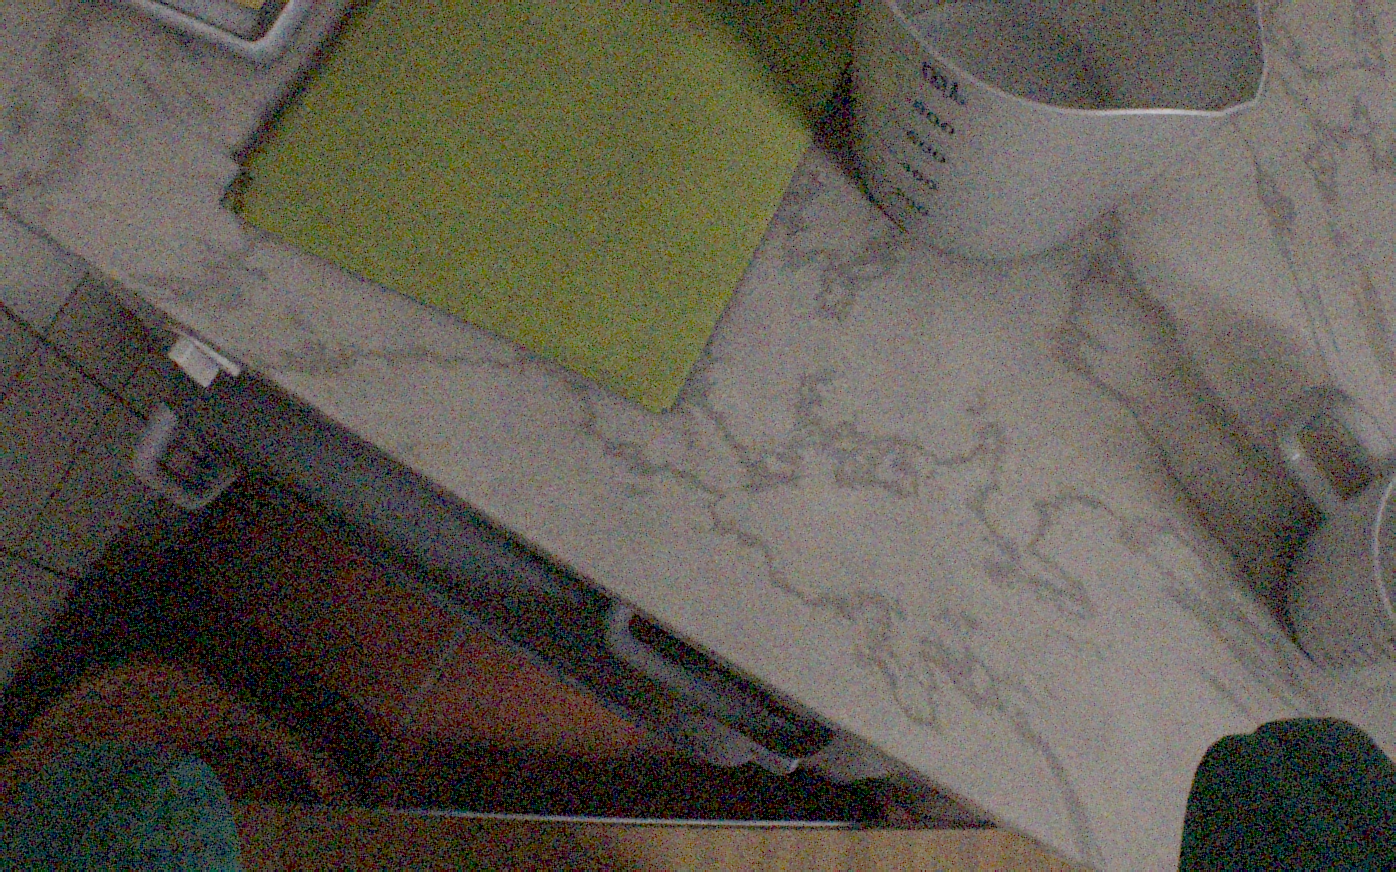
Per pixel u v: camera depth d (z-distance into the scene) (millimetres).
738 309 518
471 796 1343
